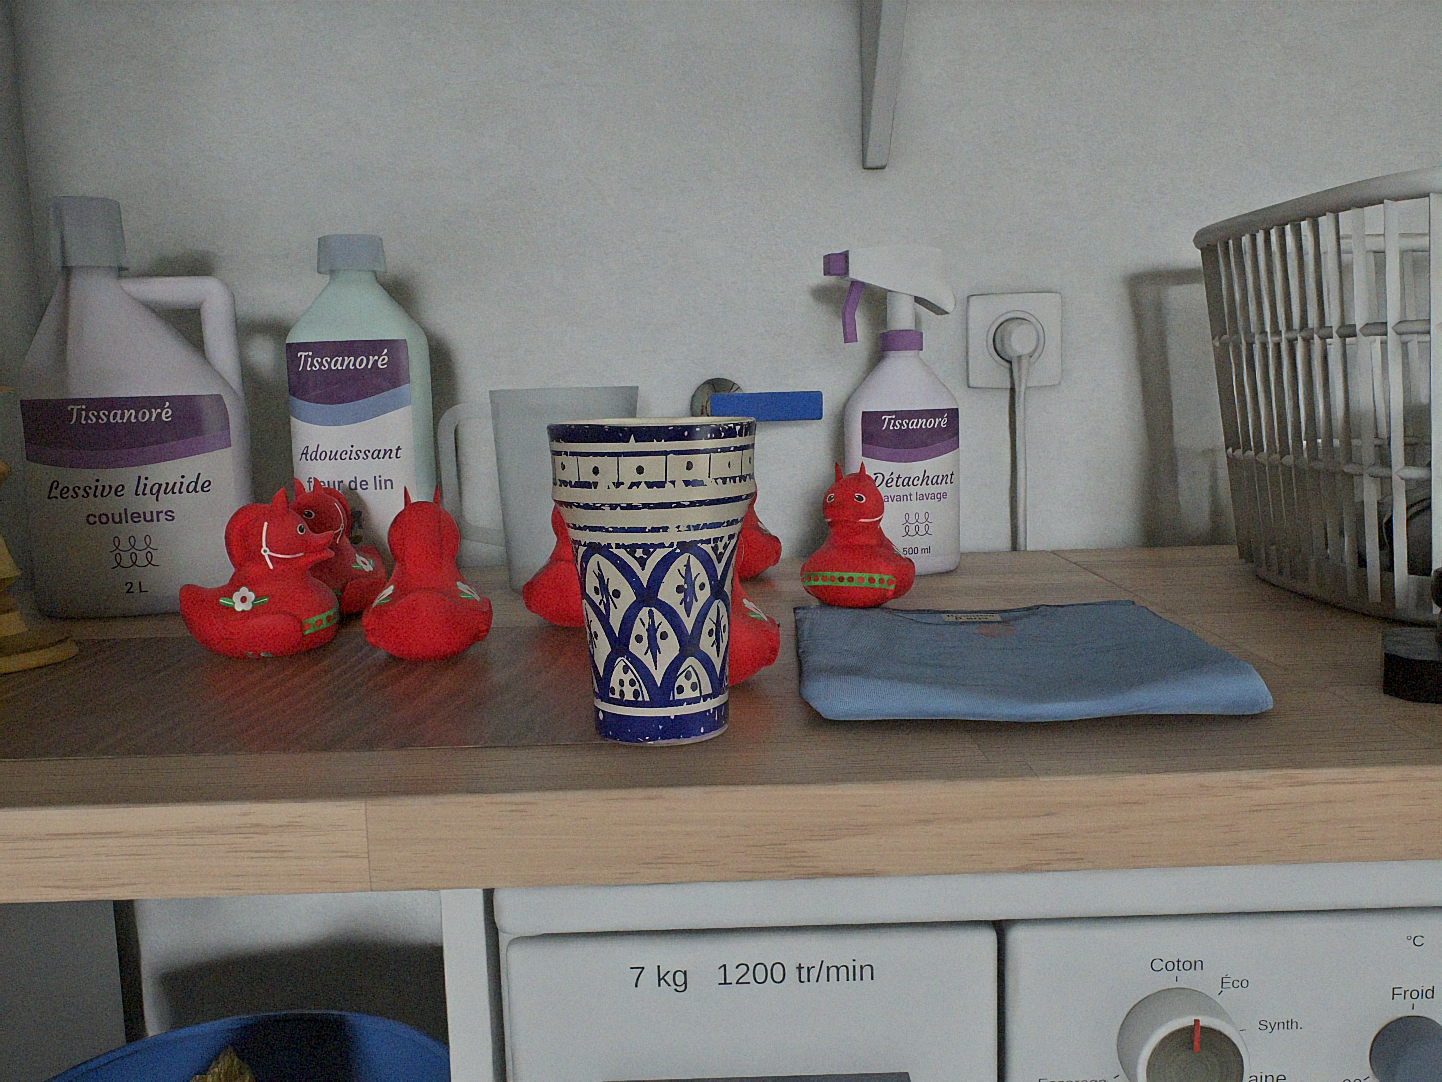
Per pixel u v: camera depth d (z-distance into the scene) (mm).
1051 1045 514
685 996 511
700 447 482
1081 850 461
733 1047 514
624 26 1035
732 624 572
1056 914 506
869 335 1069
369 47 1036
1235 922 510
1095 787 458
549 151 1048
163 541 849
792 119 1046
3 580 699
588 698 589
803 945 508
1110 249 1061
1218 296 855
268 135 1045
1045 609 751
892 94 977
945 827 459
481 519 1088
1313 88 1045
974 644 651
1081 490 1088
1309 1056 516
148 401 835
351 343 875
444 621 654
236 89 1040
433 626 651
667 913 504
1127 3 1035
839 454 1082
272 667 676
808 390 1075
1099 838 460
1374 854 462
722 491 490
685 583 496
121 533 842
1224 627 713
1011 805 458
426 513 673
